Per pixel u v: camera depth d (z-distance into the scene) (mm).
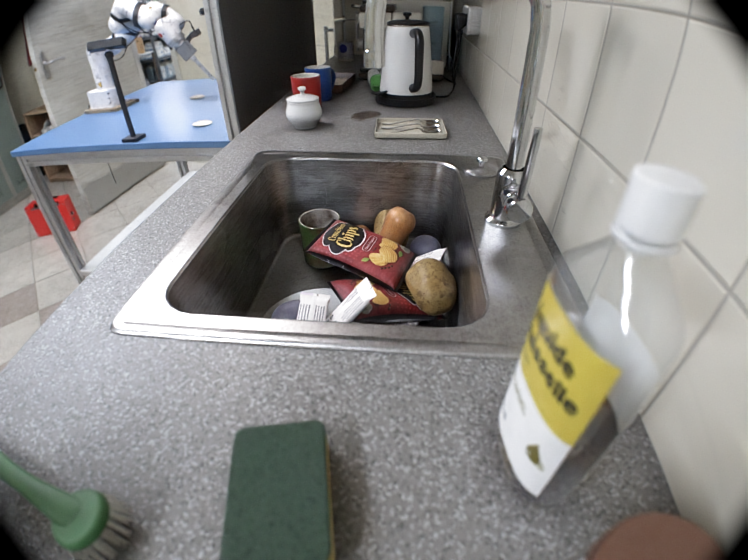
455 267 636
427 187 783
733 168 217
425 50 1018
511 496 263
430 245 730
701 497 225
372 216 829
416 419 314
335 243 630
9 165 2613
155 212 599
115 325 392
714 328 233
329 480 264
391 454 290
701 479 228
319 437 267
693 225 258
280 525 221
